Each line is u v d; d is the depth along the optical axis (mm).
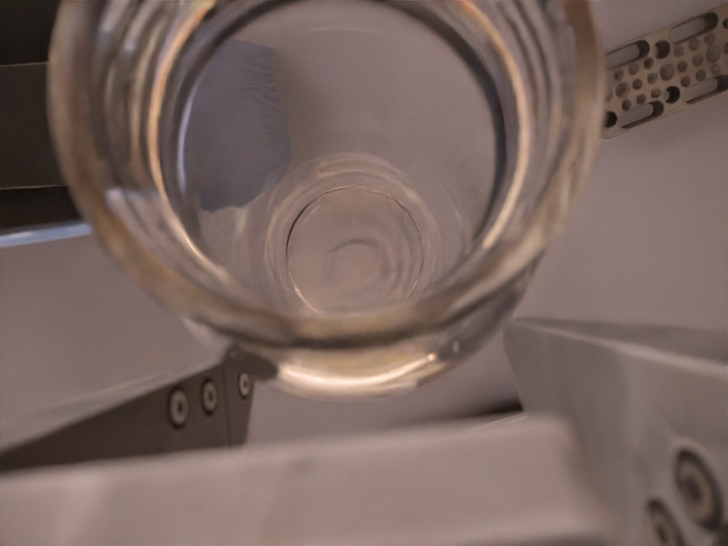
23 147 321
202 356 363
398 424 373
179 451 88
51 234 146
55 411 71
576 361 80
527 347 110
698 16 281
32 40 243
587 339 74
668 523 56
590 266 334
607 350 67
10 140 320
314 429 377
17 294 354
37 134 318
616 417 67
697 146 310
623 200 321
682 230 326
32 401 378
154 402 81
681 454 52
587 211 324
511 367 128
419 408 369
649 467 60
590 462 80
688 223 324
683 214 323
